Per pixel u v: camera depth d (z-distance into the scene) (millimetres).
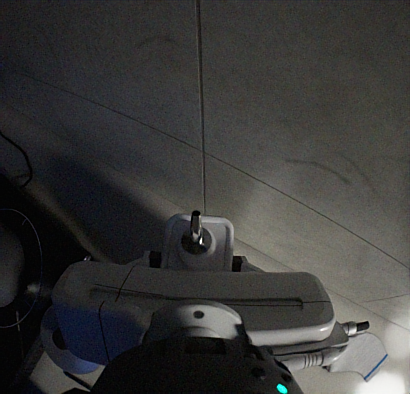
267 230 320
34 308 323
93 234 432
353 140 133
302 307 155
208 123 207
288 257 358
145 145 312
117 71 208
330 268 304
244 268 230
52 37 204
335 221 214
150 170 376
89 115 329
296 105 141
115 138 347
